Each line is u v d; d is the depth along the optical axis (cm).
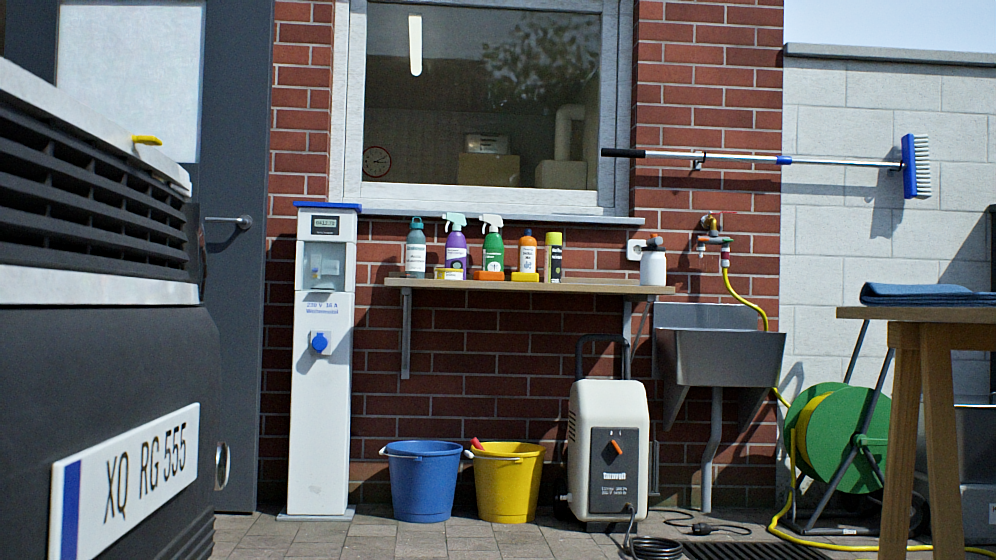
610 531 317.0
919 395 156.5
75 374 90.1
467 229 358.5
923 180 364.6
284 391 350.5
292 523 319.0
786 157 362.2
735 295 355.2
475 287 314.7
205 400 146.1
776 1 372.1
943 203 375.3
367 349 353.7
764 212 368.8
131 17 338.6
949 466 144.7
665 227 365.2
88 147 107.5
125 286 113.3
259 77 333.5
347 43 367.0
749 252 367.7
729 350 331.0
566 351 360.2
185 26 337.4
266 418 349.7
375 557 279.0
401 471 324.7
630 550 283.9
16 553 77.7
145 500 108.9
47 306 95.9
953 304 139.7
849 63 373.8
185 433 126.7
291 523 318.9
